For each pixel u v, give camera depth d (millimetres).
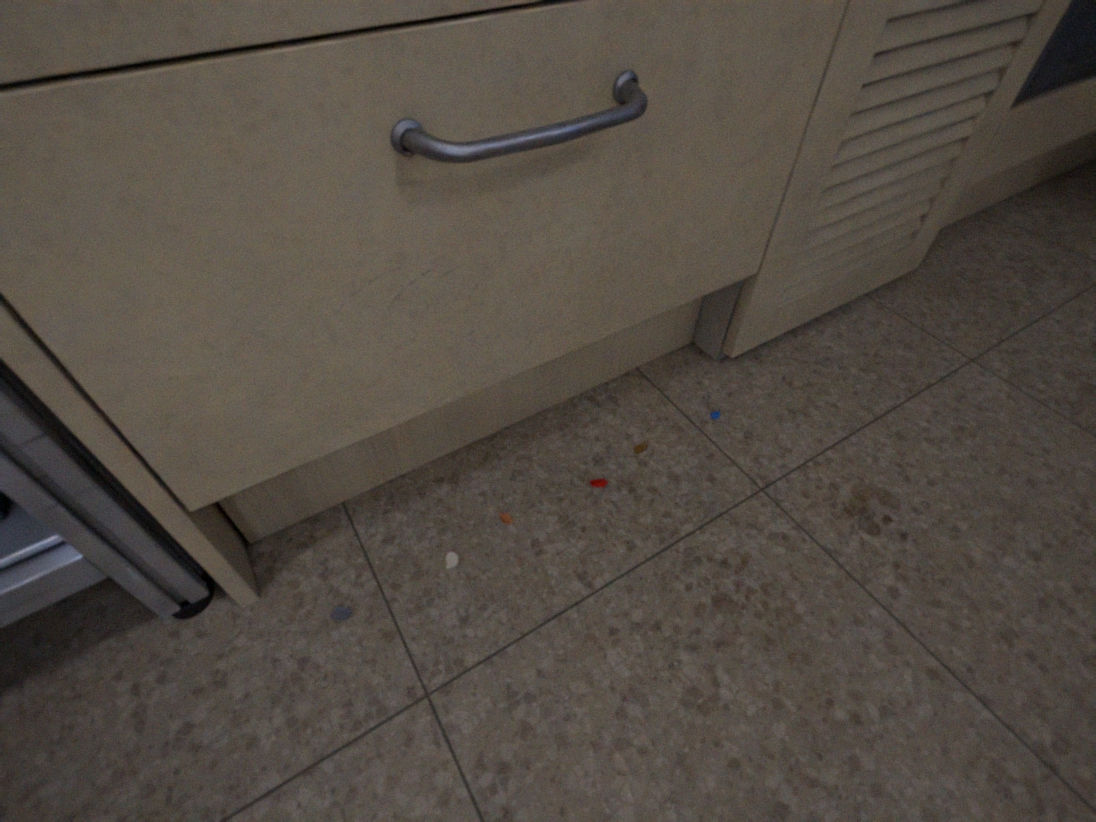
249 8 259
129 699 481
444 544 580
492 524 596
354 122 313
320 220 338
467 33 315
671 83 410
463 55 321
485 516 603
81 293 296
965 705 481
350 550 575
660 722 471
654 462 652
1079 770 450
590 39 356
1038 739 465
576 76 367
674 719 473
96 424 345
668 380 741
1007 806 434
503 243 422
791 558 572
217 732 465
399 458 615
